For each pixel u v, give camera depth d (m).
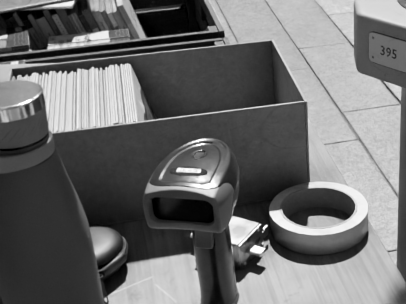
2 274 0.581
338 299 0.771
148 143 0.853
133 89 0.923
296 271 0.810
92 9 1.771
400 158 1.182
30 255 0.567
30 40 1.695
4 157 0.533
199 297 0.779
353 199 0.874
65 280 0.586
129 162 0.858
